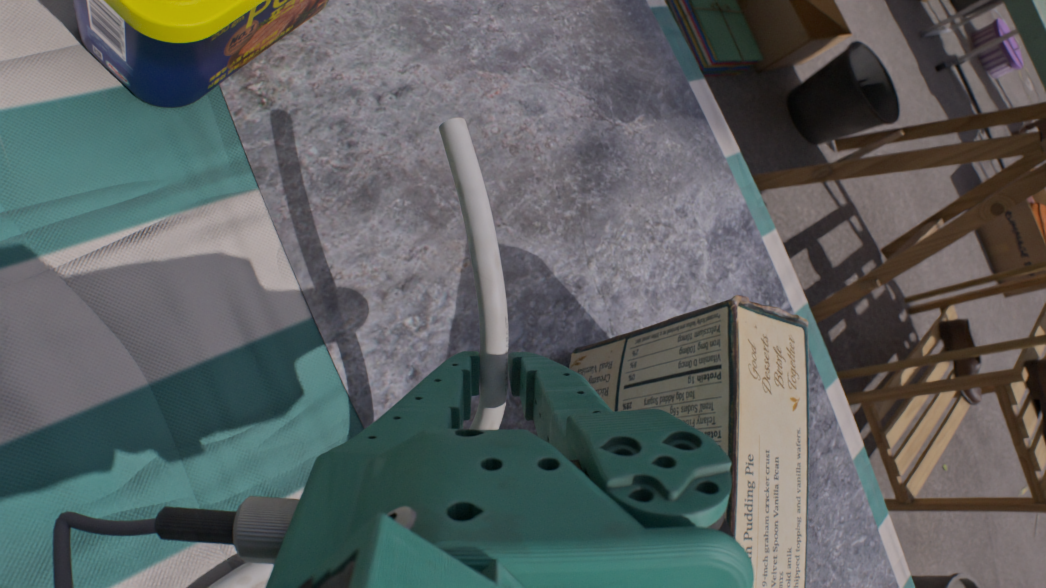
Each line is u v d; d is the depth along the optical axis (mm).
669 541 74
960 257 2278
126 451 160
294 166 208
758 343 179
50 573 143
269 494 179
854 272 1774
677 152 314
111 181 175
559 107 279
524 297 244
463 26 262
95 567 149
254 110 204
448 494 81
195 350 178
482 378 162
